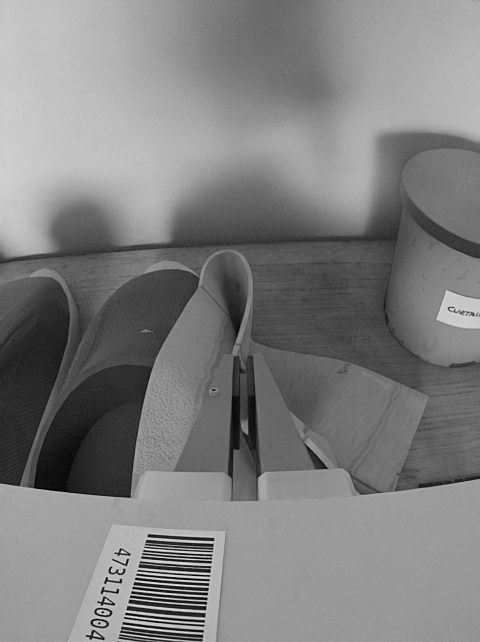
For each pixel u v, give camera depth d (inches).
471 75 10.79
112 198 15.18
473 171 10.27
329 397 10.56
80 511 2.28
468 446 10.46
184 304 10.39
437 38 10.08
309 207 15.27
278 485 2.98
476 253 8.76
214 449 3.76
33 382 10.74
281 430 4.08
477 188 9.78
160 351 7.63
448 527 2.05
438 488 2.40
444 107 11.82
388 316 13.12
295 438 3.92
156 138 13.35
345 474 3.08
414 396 10.99
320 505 2.36
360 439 9.45
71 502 2.35
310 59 11.14
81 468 7.38
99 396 7.76
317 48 10.85
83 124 12.86
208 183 14.67
